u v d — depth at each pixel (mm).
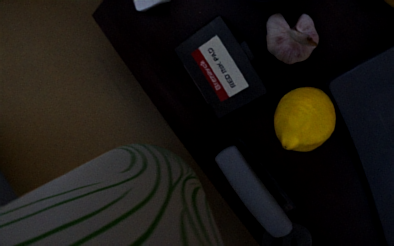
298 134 202
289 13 237
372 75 203
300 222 319
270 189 311
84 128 327
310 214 308
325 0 216
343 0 209
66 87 335
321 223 306
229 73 270
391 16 192
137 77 341
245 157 288
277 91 273
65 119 308
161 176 59
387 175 226
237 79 269
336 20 219
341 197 282
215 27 257
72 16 421
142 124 429
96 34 454
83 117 335
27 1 340
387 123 211
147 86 340
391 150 217
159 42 309
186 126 337
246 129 304
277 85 270
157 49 313
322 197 293
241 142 304
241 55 258
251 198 271
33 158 245
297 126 202
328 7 218
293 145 204
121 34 327
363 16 205
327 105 202
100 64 420
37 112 277
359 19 208
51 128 284
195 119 328
